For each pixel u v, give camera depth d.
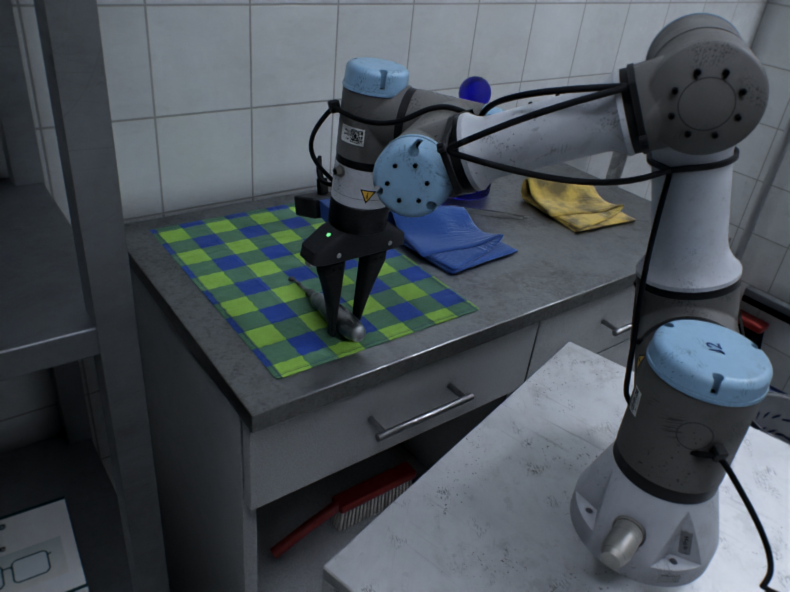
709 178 0.545
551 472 0.669
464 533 0.594
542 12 1.303
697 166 0.538
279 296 0.850
